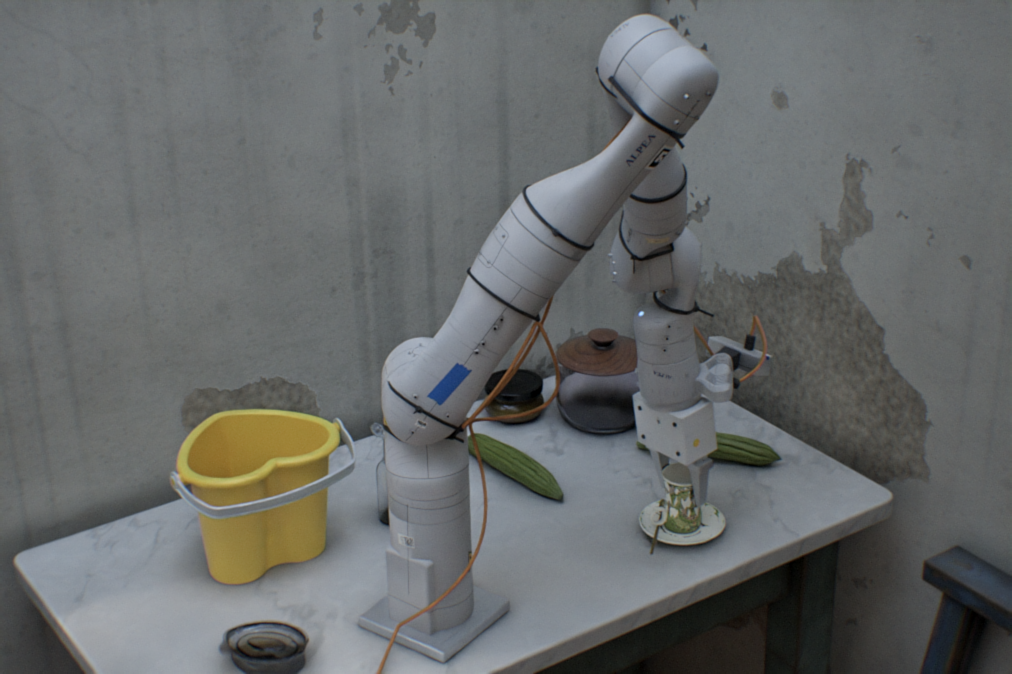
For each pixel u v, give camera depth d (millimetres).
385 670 1813
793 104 2161
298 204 2139
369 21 2104
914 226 2035
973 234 1957
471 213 2305
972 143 1922
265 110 2064
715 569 1979
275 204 2120
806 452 2231
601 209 1640
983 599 2011
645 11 2355
